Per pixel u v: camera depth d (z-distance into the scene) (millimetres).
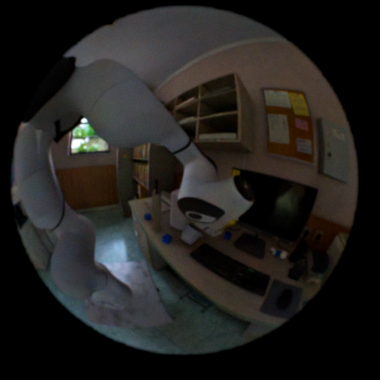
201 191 196
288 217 293
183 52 575
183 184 233
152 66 834
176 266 338
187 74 913
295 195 271
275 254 299
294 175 372
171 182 1245
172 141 215
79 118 105
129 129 102
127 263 360
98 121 79
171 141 215
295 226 252
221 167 799
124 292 165
